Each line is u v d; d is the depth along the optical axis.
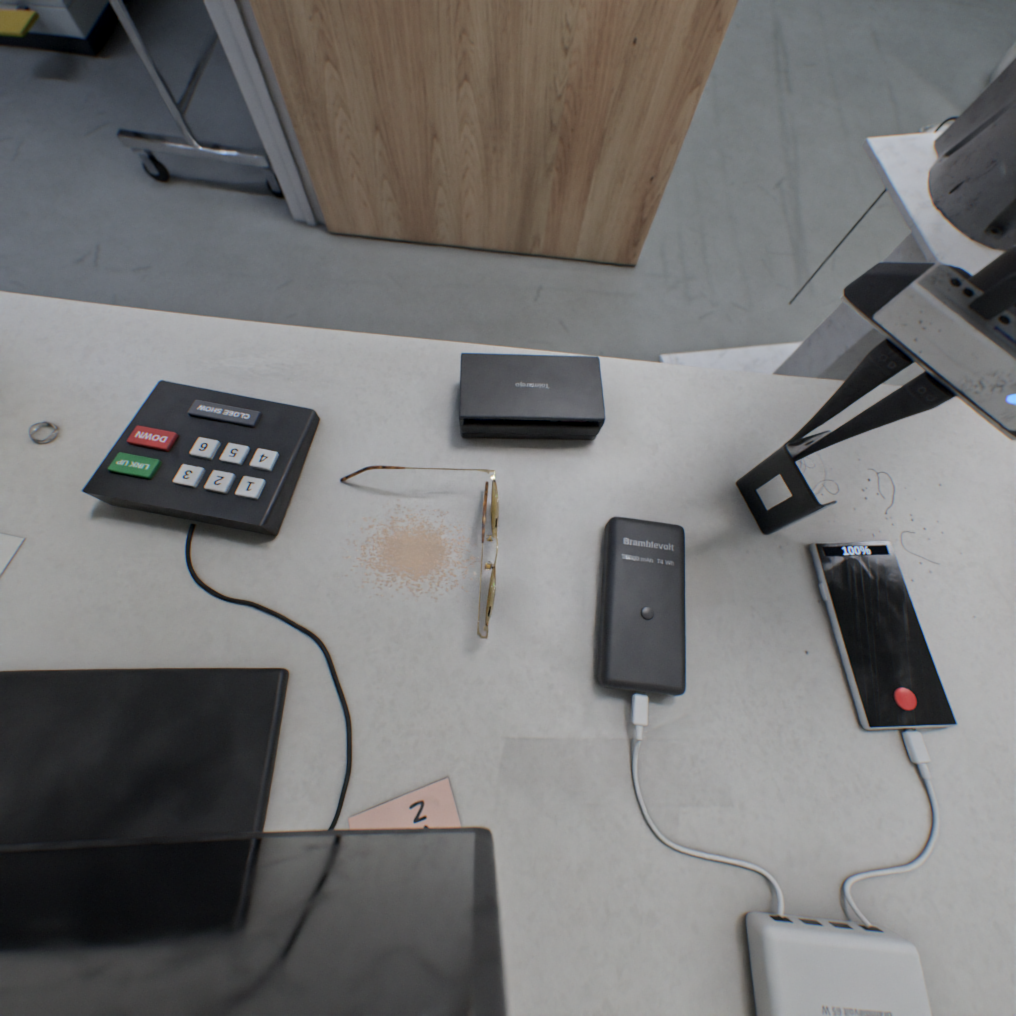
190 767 0.329
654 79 1.082
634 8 0.980
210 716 0.340
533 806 0.344
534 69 1.079
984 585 0.428
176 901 0.168
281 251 1.478
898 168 0.774
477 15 1.004
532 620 0.391
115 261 1.420
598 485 0.438
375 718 0.357
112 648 0.363
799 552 0.427
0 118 1.585
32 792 0.319
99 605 0.373
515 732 0.360
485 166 1.281
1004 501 0.459
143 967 0.131
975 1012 0.321
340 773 0.343
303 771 0.342
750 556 0.423
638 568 0.386
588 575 0.407
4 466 0.408
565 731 0.363
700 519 0.433
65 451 0.416
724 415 0.474
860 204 1.723
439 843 0.220
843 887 0.340
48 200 1.481
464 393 0.416
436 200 1.381
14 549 0.383
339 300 1.427
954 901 0.342
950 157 0.745
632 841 0.340
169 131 1.624
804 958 0.300
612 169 1.266
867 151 0.799
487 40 1.039
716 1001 0.314
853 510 0.446
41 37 1.679
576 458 0.446
